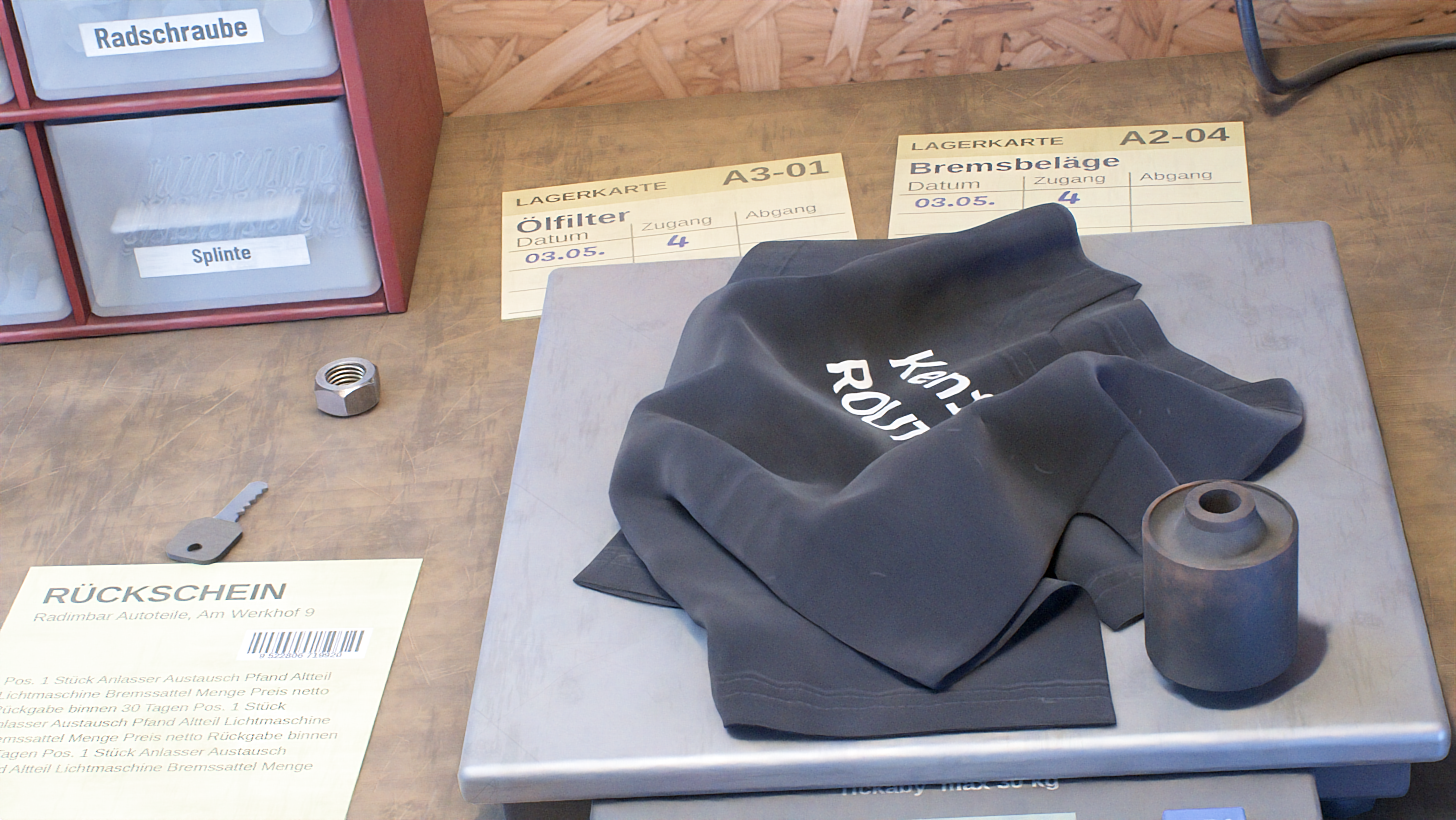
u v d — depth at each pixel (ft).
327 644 3.419
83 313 4.023
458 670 3.359
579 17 4.378
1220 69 4.345
